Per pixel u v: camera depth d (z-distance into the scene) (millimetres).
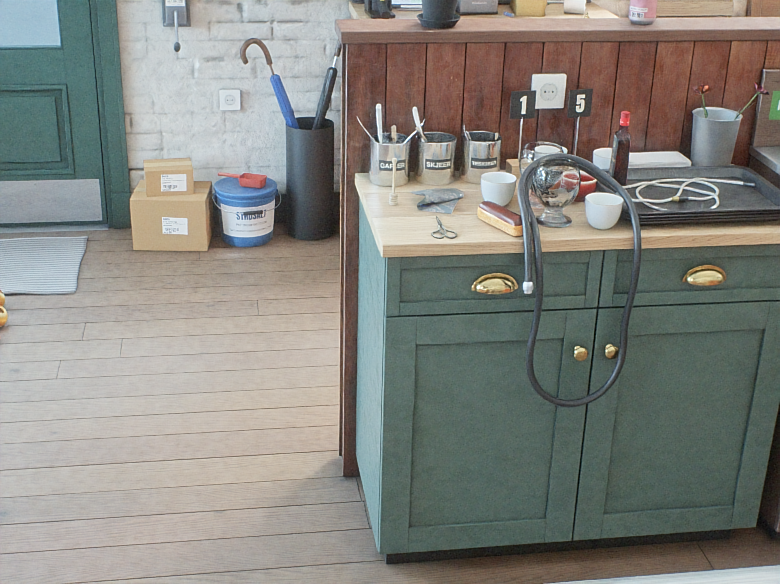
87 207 4861
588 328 2602
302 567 2862
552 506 2796
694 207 2612
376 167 2750
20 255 4593
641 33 2807
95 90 4664
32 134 4705
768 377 2732
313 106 4819
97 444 3350
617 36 2802
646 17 2838
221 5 4605
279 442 3385
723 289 2617
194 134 4801
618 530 2858
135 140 4774
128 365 3793
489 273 2516
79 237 4773
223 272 4501
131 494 3127
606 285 2563
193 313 4161
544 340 2607
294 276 4483
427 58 2759
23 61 4575
